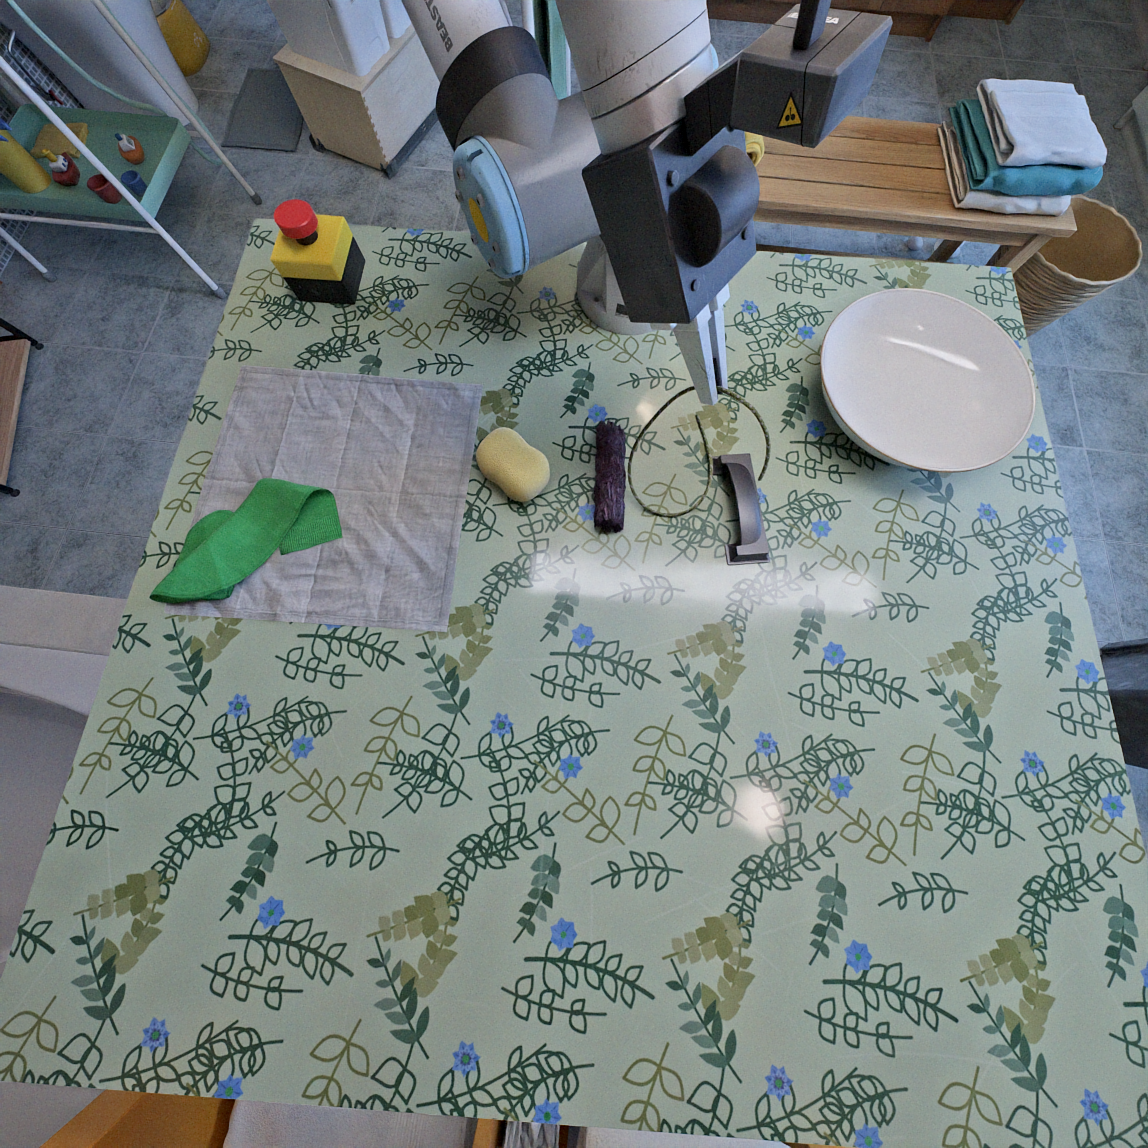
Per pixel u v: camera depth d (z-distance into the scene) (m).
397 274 0.528
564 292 0.524
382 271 0.529
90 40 1.558
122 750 0.391
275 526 0.440
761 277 0.534
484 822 0.380
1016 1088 0.338
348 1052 0.338
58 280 1.640
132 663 0.410
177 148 1.459
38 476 1.439
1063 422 1.537
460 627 0.422
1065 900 0.370
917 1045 0.344
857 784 0.391
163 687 0.405
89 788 0.383
